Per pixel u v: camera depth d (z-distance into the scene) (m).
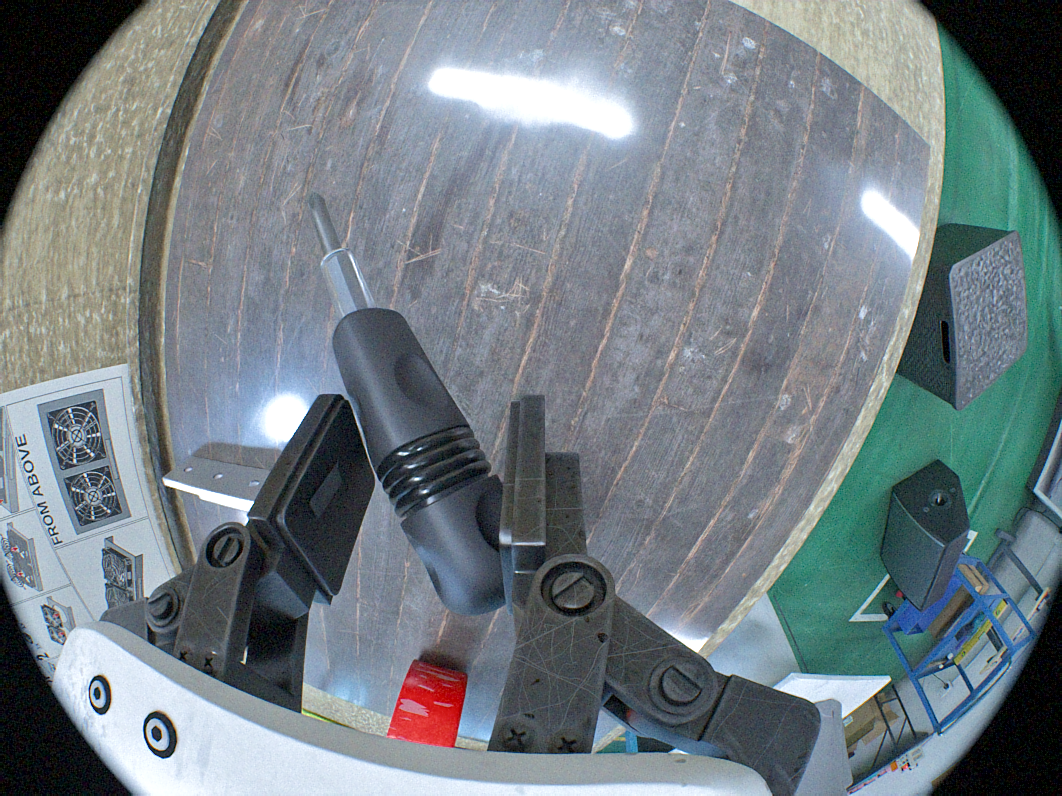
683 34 0.142
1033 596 0.784
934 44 0.089
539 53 0.155
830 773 0.253
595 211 0.186
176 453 0.263
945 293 0.579
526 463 0.071
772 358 0.205
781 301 0.193
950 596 1.027
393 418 0.087
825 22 0.119
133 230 0.165
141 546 0.255
